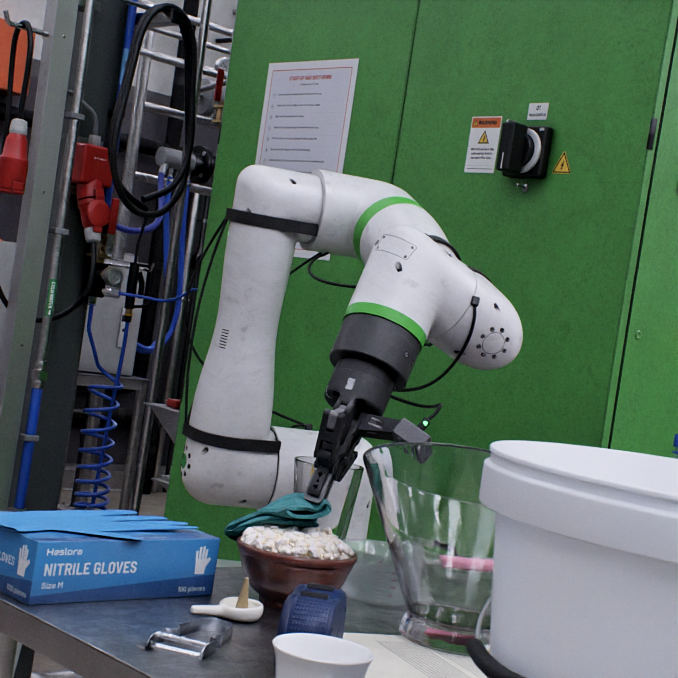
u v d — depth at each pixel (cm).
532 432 241.2
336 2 291.1
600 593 87.3
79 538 143.5
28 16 764.1
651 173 230.5
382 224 198.4
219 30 534.2
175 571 151.4
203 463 205.8
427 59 269.4
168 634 131.5
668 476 114.1
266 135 304.5
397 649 143.2
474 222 256.0
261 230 202.5
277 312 207.0
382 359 160.1
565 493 87.9
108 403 826.0
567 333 237.6
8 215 768.6
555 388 238.4
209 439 205.1
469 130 259.2
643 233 230.9
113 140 321.5
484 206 254.5
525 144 243.4
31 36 314.3
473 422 251.5
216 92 369.3
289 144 298.2
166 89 828.3
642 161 229.6
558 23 245.8
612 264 232.0
